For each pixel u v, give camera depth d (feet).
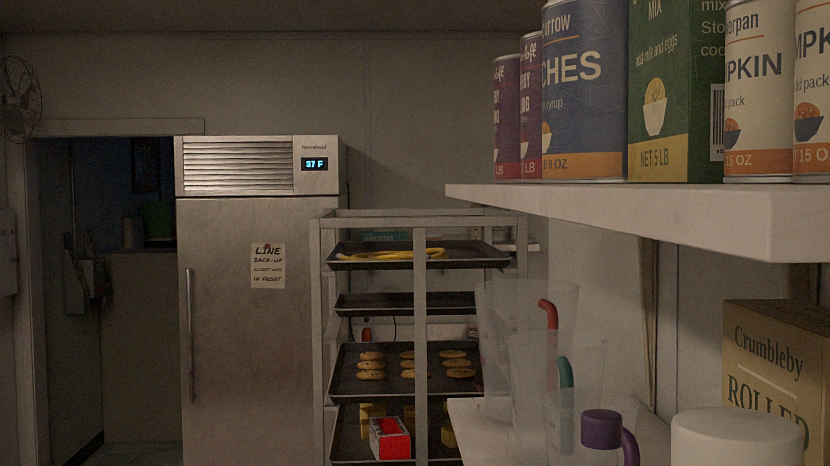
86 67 14.131
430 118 14.442
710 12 1.798
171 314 18.275
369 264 6.459
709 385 3.263
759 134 1.552
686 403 3.515
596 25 2.449
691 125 1.814
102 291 17.086
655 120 2.079
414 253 6.417
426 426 6.510
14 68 13.047
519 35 14.396
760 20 1.539
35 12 12.450
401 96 14.395
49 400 15.446
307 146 11.727
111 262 18.144
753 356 2.072
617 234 4.510
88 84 14.151
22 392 14.442
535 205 1.729
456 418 3.855
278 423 11.955
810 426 1.780
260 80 14.273
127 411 18.372
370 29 14.129
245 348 11.863
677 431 1.387
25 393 14.400
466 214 8.500
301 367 11.916
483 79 14.438
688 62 1.814
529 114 3.165
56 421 15.762
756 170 1.560
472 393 6.538
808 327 1.830
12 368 14.283
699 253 3.348
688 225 0.867
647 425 3.712
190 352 11.634
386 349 8.631
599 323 4.911
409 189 14.506
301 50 14.270
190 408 11.885
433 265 6.491
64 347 16.207
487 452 3.366
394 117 14.413
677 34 1.889
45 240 15.363
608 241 4.691
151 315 18.257
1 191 13.961
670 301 3.665
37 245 14.619
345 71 14.326
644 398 4.081
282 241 11.787
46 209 15.429
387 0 11.896
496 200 2.314
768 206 0.689
